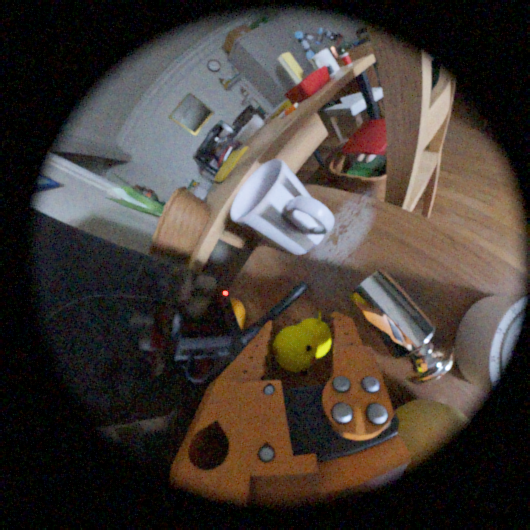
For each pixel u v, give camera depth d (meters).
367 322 0.077
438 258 0.070
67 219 0.119
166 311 0.086
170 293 0.104
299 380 0.114
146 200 0.369
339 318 0.088
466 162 0.283
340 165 0.355
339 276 0.131
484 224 0.231
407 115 0.050
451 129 0.320
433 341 0.055
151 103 0.920
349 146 0.263
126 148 1.108
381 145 0.200
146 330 0.062
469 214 0.294
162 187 1.839
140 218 0.400
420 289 0.076
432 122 0.065
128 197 0.313
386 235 0.109
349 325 0.075
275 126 0.268
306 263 0.165
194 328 0.093
